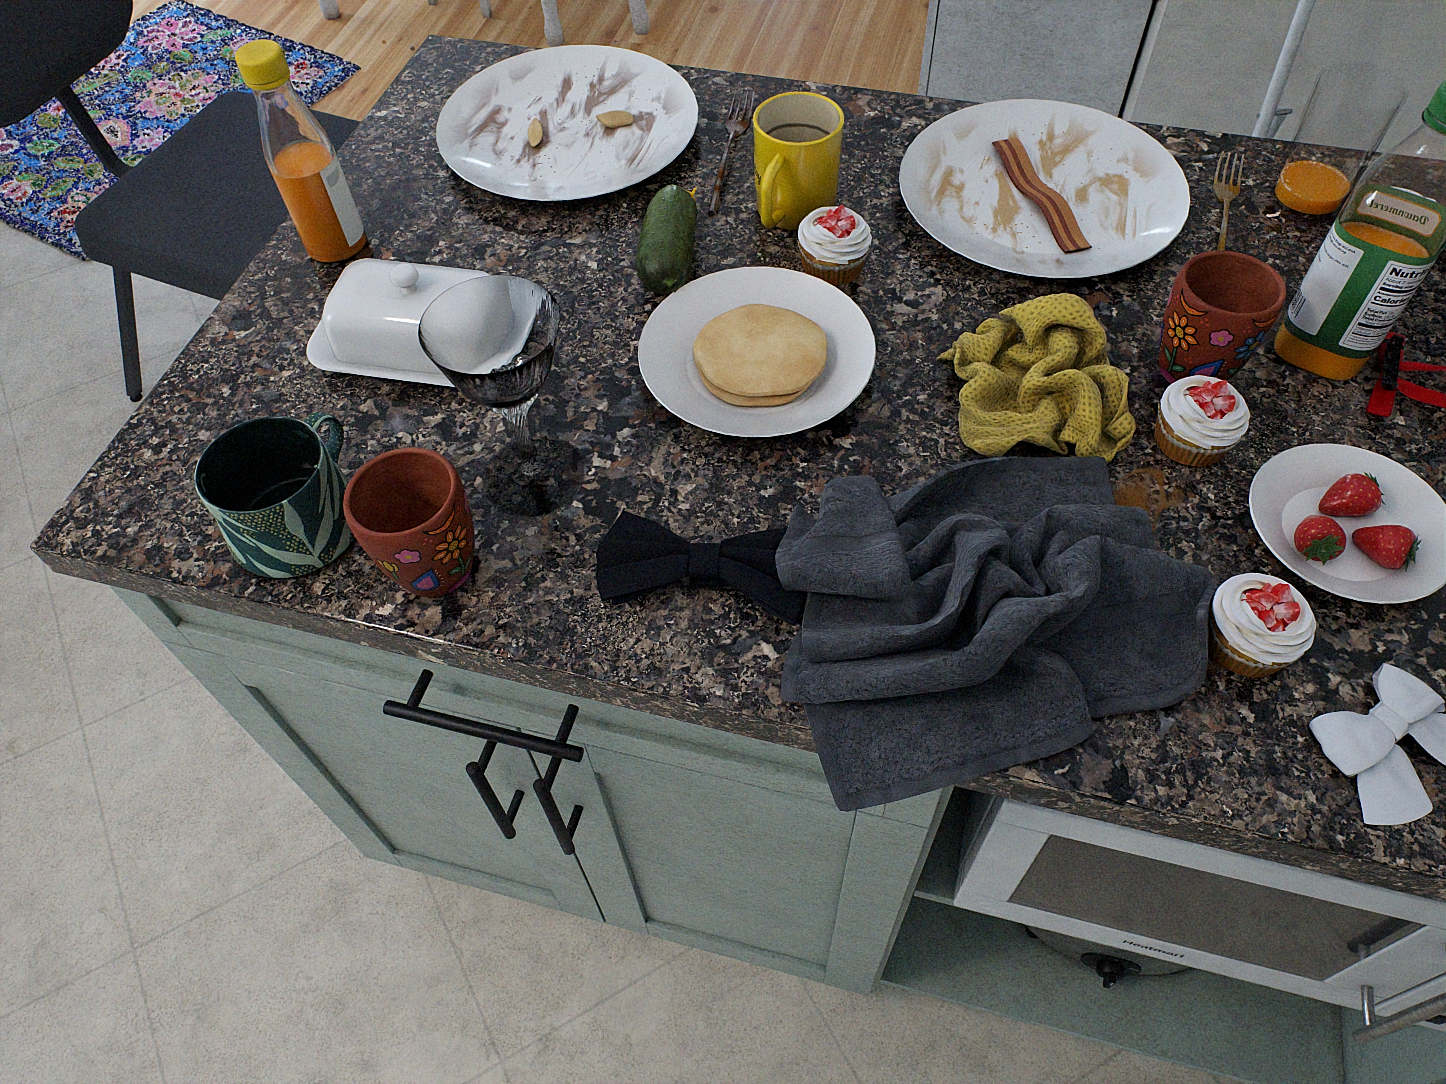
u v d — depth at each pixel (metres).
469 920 1.535
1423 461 0.821
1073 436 0.822
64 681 1.784
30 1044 1.456
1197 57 1.876
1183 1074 1.392
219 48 2.916
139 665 1.797
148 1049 1.448
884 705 0.710
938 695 0.714
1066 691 0.691
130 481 0.850
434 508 0.784
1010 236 0.981
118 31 1.850
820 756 0.702
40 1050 1.451
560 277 0.975
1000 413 0.829
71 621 1.852
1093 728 0.701
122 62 2.889
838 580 0.717
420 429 0.872
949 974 1.361
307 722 1.090
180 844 1.614
